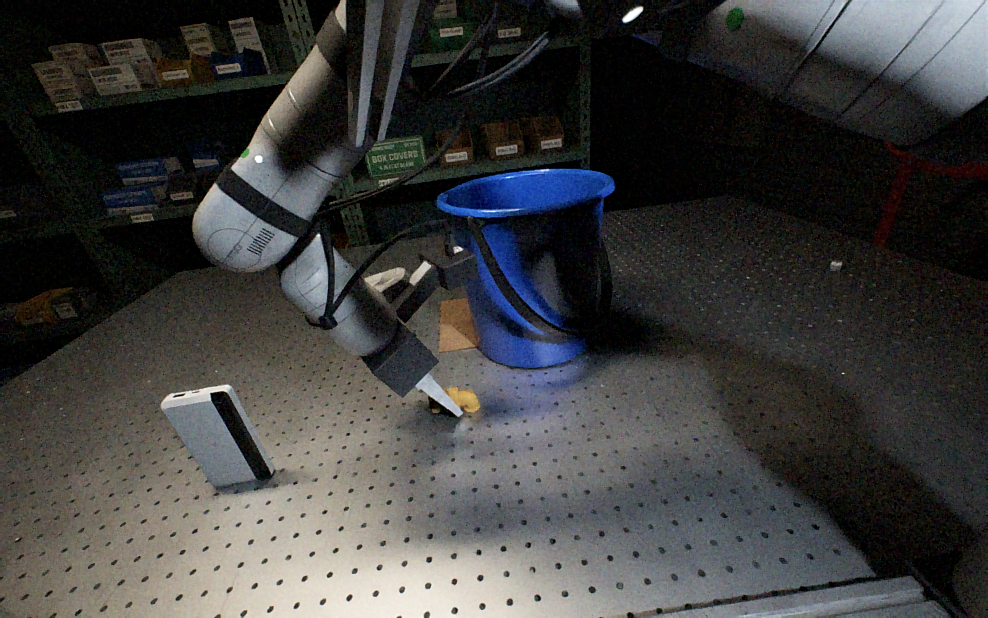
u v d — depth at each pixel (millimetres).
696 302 794
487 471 499
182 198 1469
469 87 308
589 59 1374
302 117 287
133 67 1295
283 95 292
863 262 857
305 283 382
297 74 287
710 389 578
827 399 536
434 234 2009
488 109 1815
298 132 291
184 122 1702
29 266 1894
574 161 1699
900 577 324
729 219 1185
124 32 1544
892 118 200
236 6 1547
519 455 515
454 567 402
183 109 1680
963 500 400
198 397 459
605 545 403
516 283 585
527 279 578
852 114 209
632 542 403
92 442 637
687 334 703
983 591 281
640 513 428
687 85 2987
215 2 1535
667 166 3484
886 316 681
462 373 681
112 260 1495
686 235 1114
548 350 646
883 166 1781
